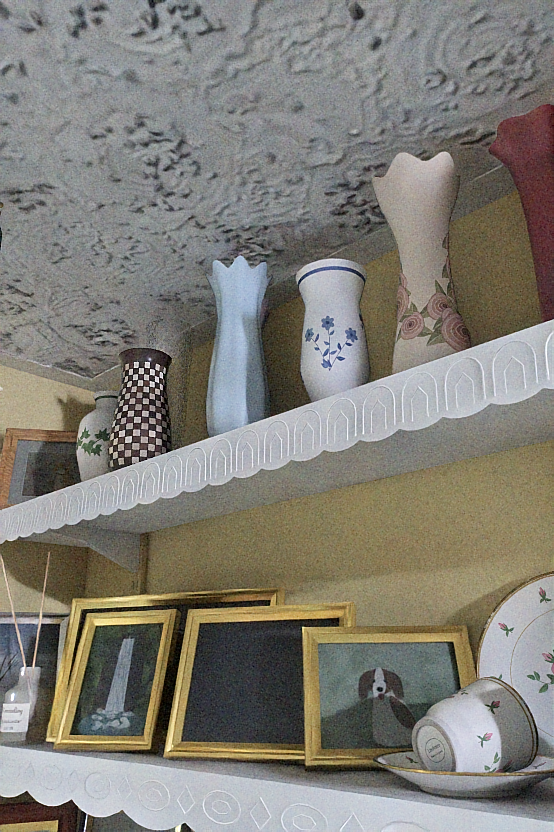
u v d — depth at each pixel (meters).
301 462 0.748
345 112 0.681
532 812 0.443
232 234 0.868
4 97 0.660
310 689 0.652
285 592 0.900
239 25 0.589
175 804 0.636
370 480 0.825
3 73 0.634
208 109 0.675
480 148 0.731
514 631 0.666
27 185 0.778
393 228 0.695
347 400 0.600
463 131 0.708
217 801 0.600
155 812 0.652
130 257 0.914
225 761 0.689
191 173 0.761
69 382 1.302
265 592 0.884
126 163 0.745
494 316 0.775
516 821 0.427
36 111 0.676
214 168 0.754
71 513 0.885
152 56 0.617
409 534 0.788
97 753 0.779
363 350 0.694
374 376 0.877
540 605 0.660
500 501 0.720
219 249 0.899
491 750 0.503
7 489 1.105
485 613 0.704
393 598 0.783
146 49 0.610
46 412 1.266
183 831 0.869
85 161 0.742
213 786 0.608
